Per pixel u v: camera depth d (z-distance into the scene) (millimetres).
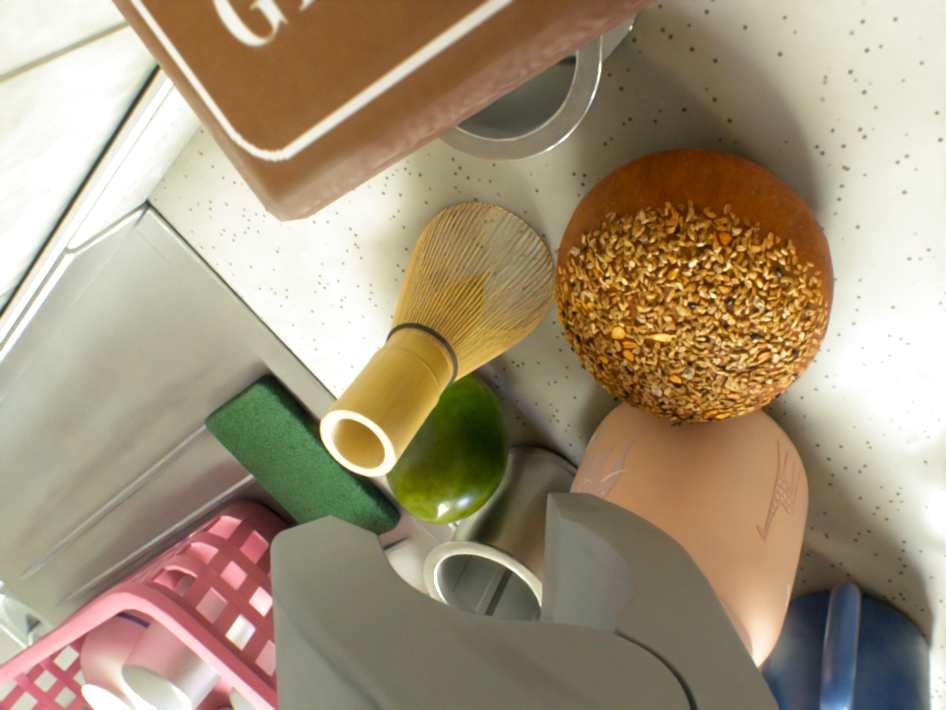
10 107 226
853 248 287
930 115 255
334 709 159
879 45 249
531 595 391
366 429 290
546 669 153
